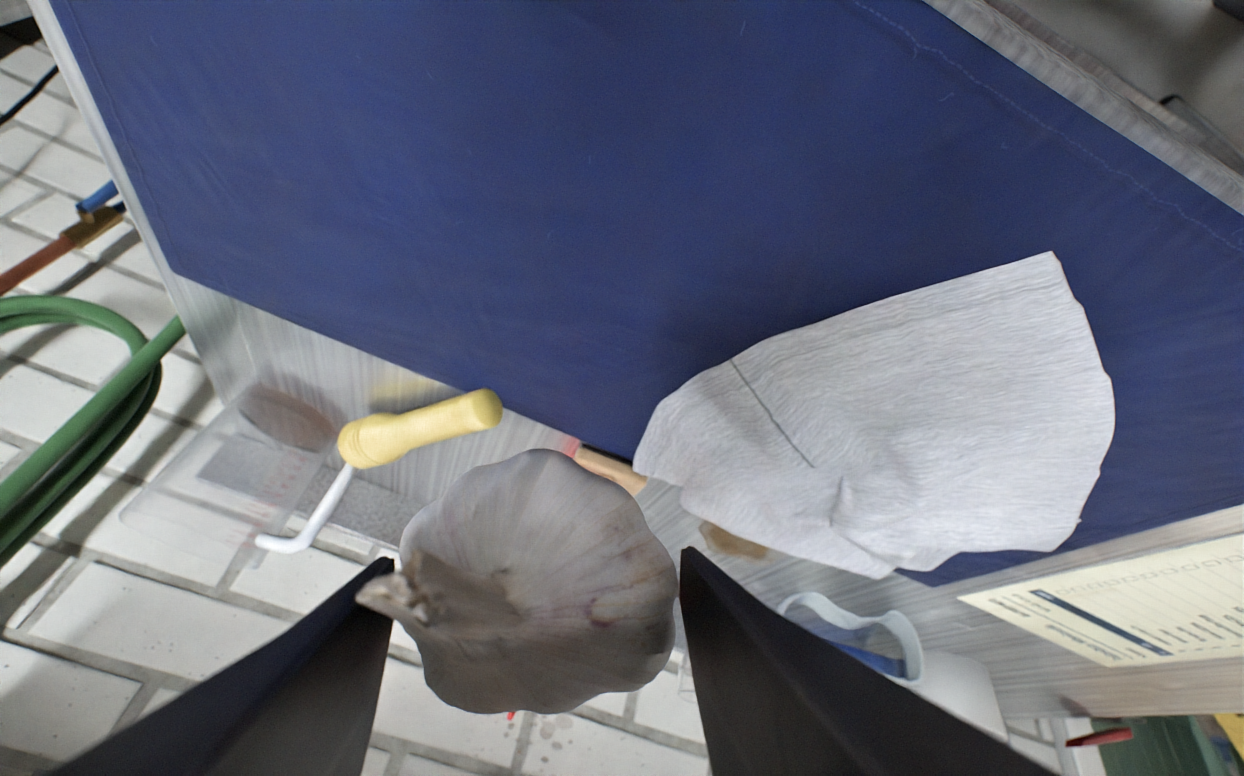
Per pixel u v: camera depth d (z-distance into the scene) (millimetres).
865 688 62
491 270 291
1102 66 722
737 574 548
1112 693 571
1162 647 458
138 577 479
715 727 87
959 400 285
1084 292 224
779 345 283
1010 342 247
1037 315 235
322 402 458
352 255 307
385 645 94
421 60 211
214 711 55
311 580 528
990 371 265
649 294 279
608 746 552
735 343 293
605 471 403
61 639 439
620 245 259
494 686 89
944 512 362
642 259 262
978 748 53
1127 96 740
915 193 208
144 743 51
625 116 210
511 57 202
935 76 177
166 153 278
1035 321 237
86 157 682
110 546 483
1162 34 792
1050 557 390
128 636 455
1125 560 369
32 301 486
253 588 507
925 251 226
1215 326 223
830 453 317
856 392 292
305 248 311
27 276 534
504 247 276
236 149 266
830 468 319
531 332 324
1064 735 766
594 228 255
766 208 227
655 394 344
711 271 259
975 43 168
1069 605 437
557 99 211
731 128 205
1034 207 202
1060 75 170
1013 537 353
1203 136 756
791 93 191
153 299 616
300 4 205
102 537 484
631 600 92
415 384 402
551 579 88
